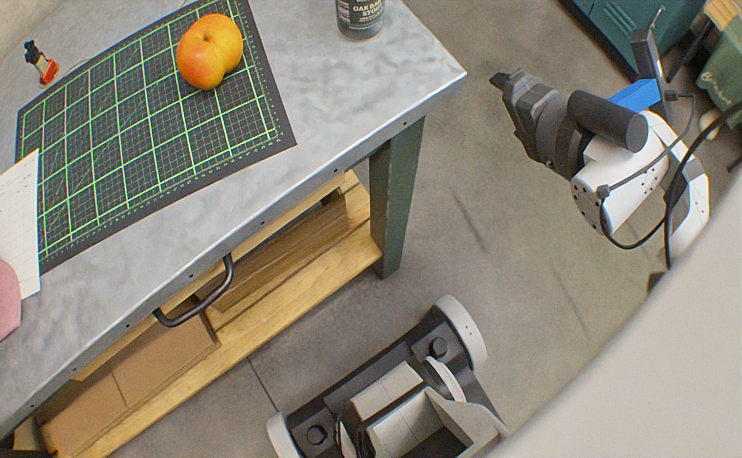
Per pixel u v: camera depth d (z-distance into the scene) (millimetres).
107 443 990
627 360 61
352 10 532
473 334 1115
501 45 1637
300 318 1326
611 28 1493
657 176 383
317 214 976
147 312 504
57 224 506
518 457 58
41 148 544
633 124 351
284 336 1310
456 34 1650
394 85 563
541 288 1349
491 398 1251
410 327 1318
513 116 564
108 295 481
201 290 924
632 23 1376
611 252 1382
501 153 1490
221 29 508
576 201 437
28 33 648
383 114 550
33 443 1047
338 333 1313
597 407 57
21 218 508
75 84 578
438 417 590
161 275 489
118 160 533
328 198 1185
